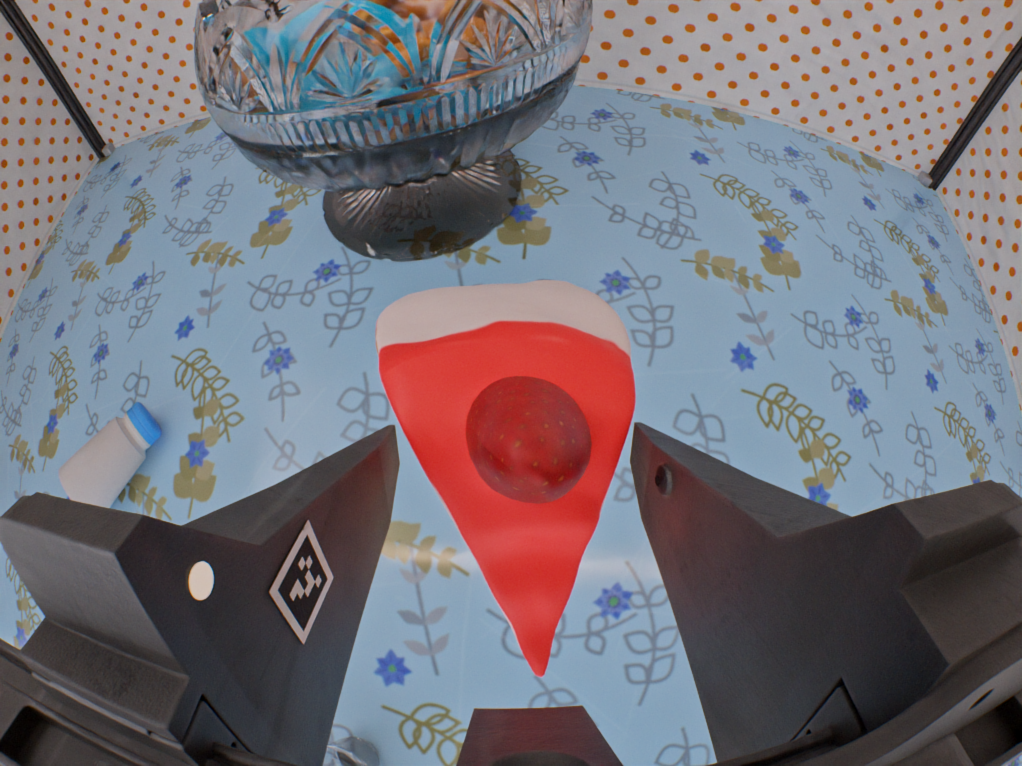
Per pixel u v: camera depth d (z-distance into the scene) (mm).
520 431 76
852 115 463
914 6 271
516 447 74
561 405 87
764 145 498
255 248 438
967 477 328
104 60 398
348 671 293
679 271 415
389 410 368
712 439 355
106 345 402
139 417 329
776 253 427
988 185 373
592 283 410
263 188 474
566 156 475
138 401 375
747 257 424
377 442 97
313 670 65
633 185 458
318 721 64
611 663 295
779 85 464
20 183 396
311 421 366
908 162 494
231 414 369
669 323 394
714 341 388
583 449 85
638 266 417
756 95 491
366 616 309
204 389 378
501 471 76
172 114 537
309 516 68
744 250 427
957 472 331
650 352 384
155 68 445
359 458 88
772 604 55
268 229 447
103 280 440
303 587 64
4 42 271
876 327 395
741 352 384
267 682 52
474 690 289
